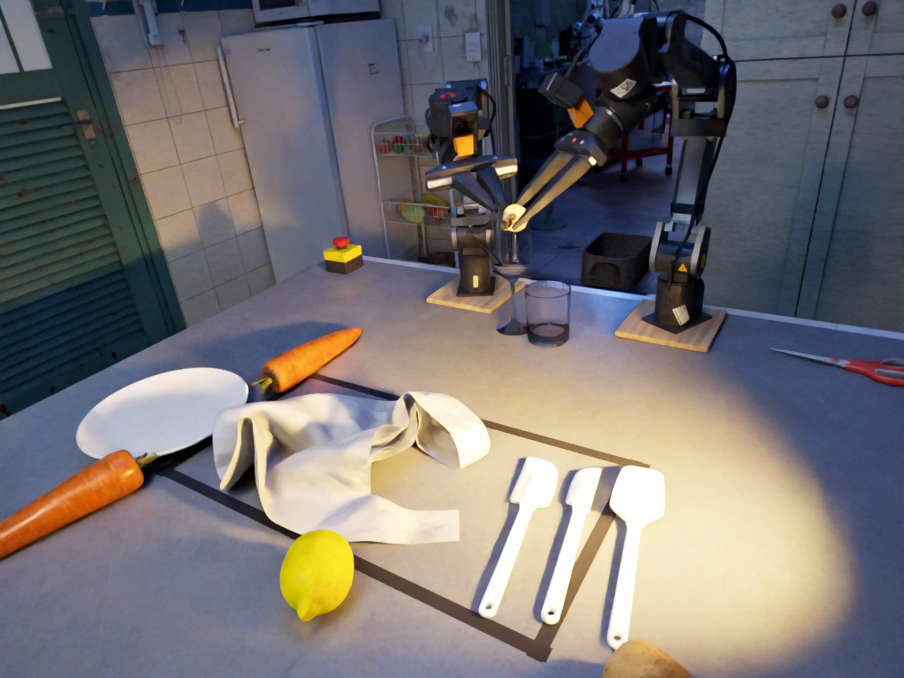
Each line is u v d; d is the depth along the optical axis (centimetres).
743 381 96.8
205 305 304.7
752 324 113.0
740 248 217.8
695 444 84.3
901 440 81.3
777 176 201.9
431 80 304.1
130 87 254.6
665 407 92.5
